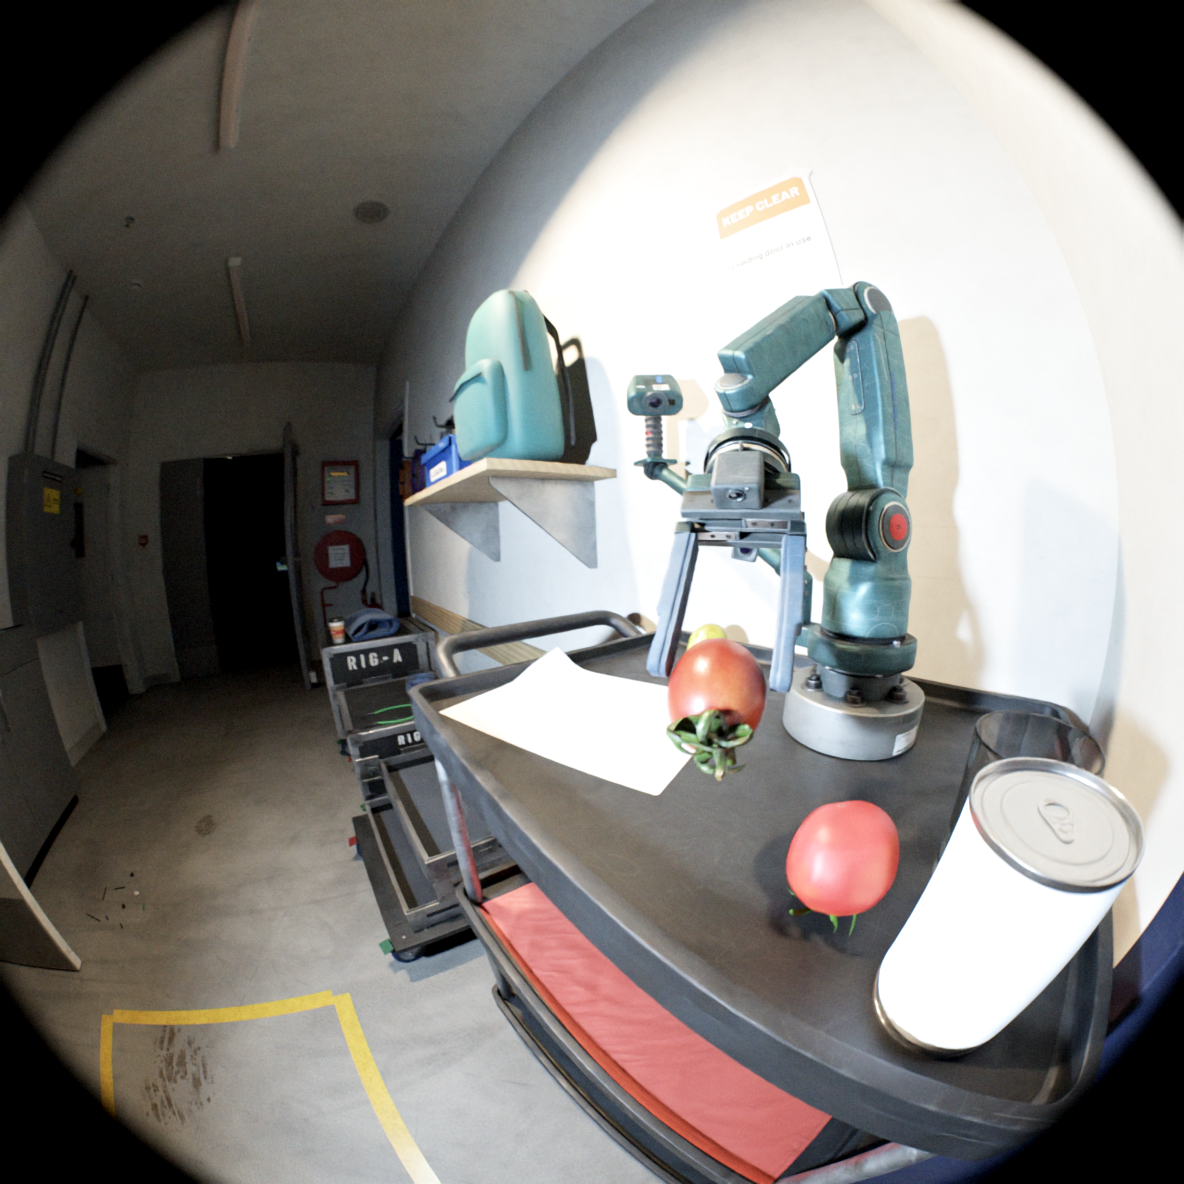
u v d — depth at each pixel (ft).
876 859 0.428
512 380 2.388
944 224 0.809
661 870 0.688
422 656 6.463
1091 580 0.732
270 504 25.227
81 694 4.066
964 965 0.192
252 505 24.312
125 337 4.387
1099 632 0.707
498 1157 0.807
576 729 1.331
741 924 0.528
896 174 0.846
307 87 1.397
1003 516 1.023
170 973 1.261
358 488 11.645
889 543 0.958
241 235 3.723
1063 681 0.841
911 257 1.009
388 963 2.369
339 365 10.496
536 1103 1.281
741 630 2.134
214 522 22.502
